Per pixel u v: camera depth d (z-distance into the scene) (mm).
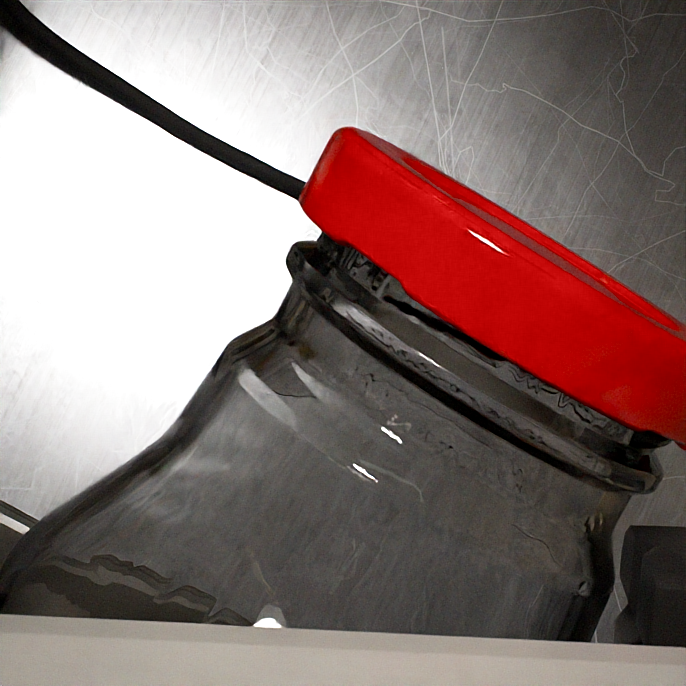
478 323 161
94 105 566
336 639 132
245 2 574
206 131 567
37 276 557
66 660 126
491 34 579
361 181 169
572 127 576
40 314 555
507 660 129
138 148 565
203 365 556
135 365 554
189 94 569
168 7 572
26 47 567
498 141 573
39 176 561
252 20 574
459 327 162
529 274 160
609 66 580
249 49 572
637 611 176
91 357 554
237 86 570
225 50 572
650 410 166
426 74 575
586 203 572
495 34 579
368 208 167
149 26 571
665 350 165
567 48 580
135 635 130
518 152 573
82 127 565
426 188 165
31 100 565
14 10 553
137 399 553
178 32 571
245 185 565
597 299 161
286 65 572
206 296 559
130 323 556
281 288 561
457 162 571
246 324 559
